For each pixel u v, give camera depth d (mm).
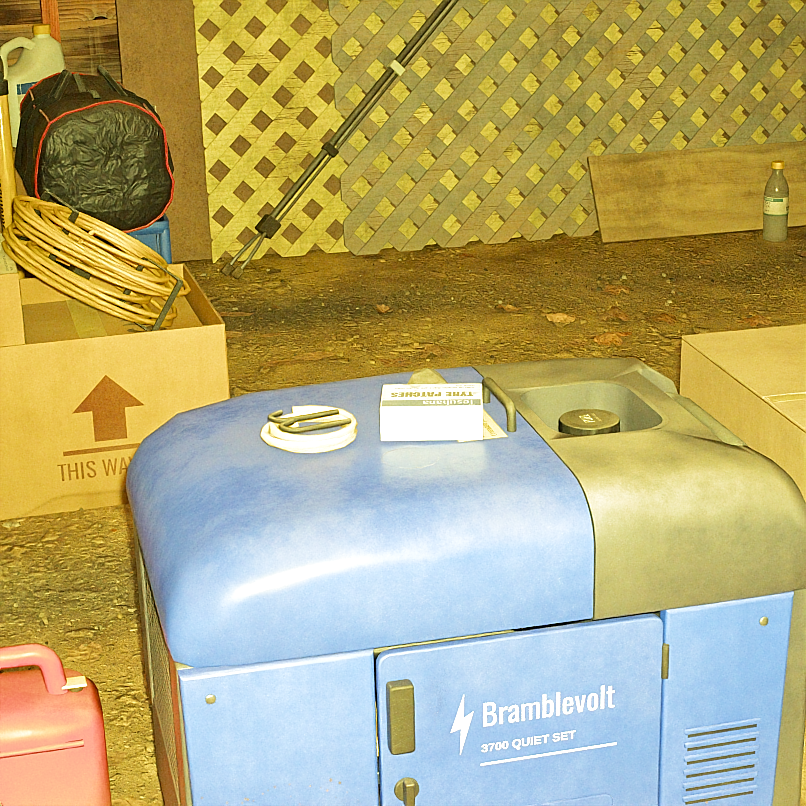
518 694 1608
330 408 1745
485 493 1582
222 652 1525
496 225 4650
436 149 4527
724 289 4144
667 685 1647
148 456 1808
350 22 4411
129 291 2987
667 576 1606
